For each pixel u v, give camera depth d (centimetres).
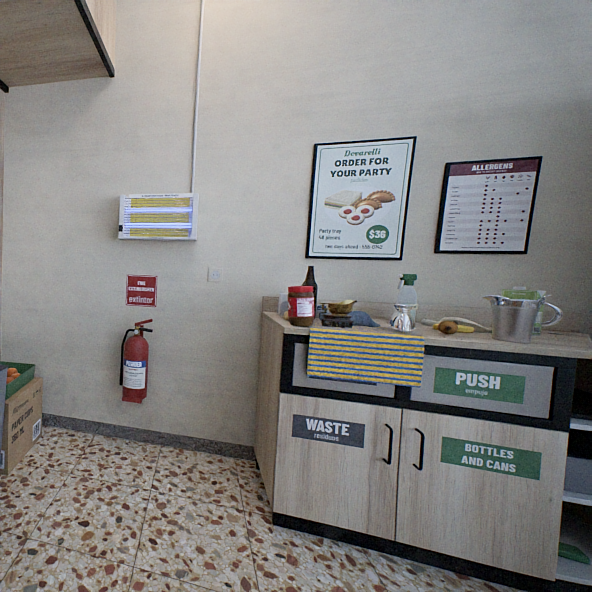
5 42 183.6
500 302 128.2
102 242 218.5
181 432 212.2
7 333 240.5
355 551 141.5
